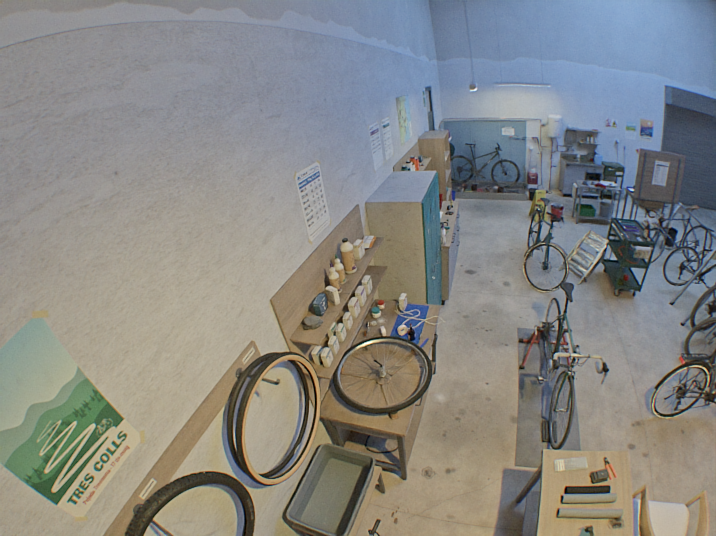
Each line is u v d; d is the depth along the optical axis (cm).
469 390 297.5
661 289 344.7
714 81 351.8
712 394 165.2
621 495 111.3
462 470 228.9
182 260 105.1
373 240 246.9
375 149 284.1
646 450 184.2
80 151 64.4
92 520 60.7
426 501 212.1
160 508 77.1
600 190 617.0
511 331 353.3
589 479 127.9
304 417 176.9
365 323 275.5
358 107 241.3
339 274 204.0
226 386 125.5
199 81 99.8
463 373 317.1
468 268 479.7
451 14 572.8
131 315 86.1
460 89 670.8
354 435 254.9
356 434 255.5
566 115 604.4
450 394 298.2
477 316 386.7
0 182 43.6
